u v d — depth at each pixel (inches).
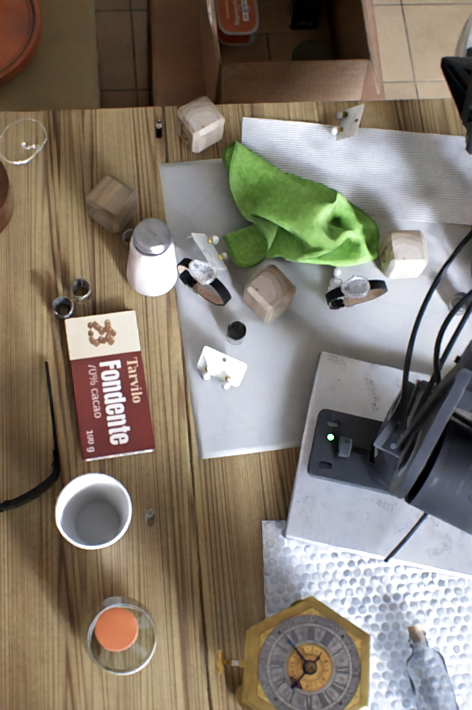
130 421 41.50
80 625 39.07
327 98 56.87
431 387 29.70
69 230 44.50
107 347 42.46
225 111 47.19
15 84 59.48
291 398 42.84
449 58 37.56
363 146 47.13
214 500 41.12
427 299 31.82
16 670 38.33
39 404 41.81
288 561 40.46
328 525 40.47
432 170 47.03
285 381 43.07
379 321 44.38
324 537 40.30
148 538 40.39
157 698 38.44
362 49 56.44
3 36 59.32
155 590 39.75
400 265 43.58
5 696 38.00
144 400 41.84
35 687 38.19
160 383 42.55
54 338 42.80
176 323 43.50
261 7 64.60
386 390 42.57
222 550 40.49
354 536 40.41
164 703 38.40
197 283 44.19
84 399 41.64
